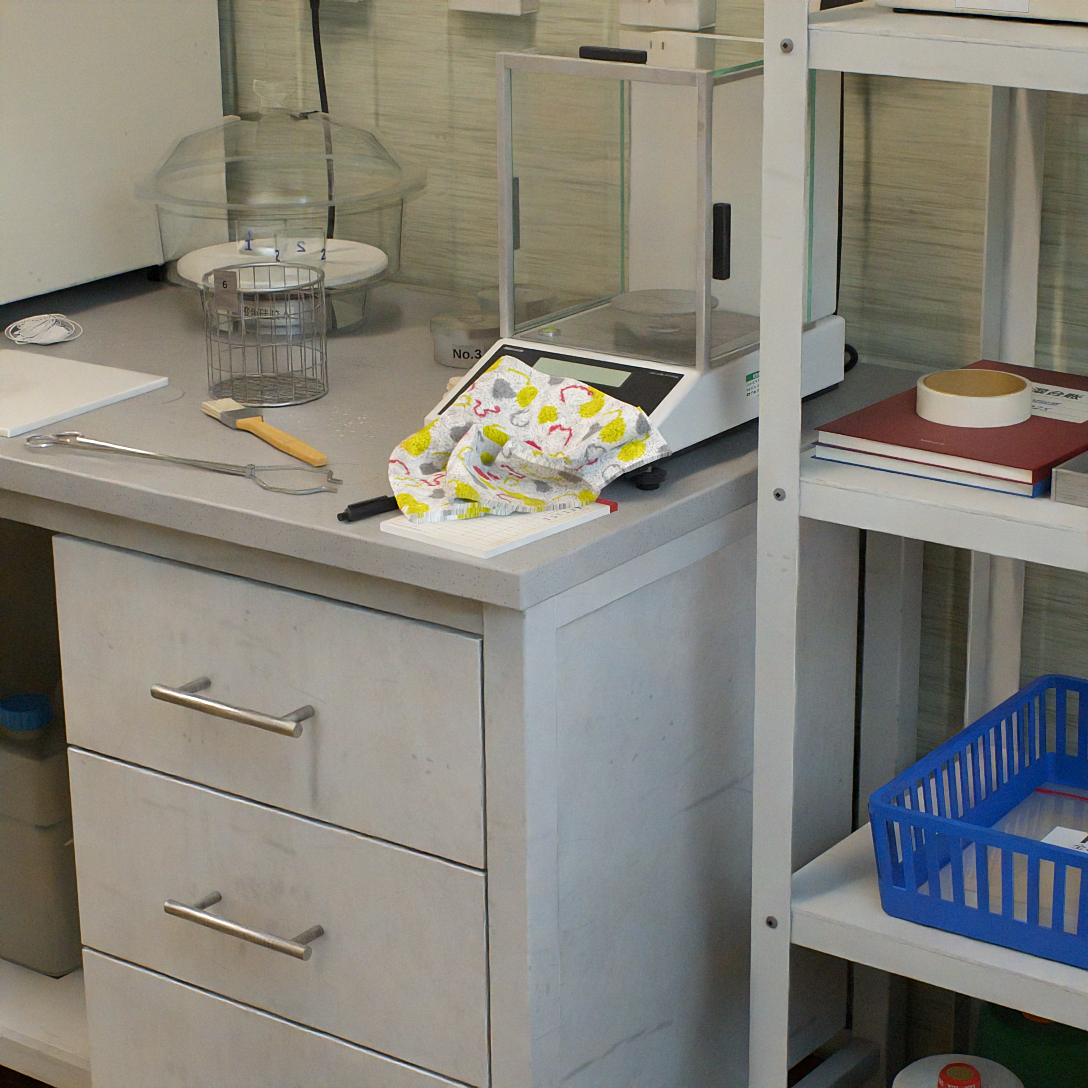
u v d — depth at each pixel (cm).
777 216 201.0
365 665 207.6
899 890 213.9
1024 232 233.5
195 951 228.0
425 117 271.7
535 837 202.9
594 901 219.5
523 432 211.0
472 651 200.8
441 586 196.5
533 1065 208.4
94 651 225.5
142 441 224.5
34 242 260.1
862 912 216.7
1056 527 194.6
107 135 265.5
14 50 253.6
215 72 276.3
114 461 219.1
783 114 198.4
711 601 226.1
